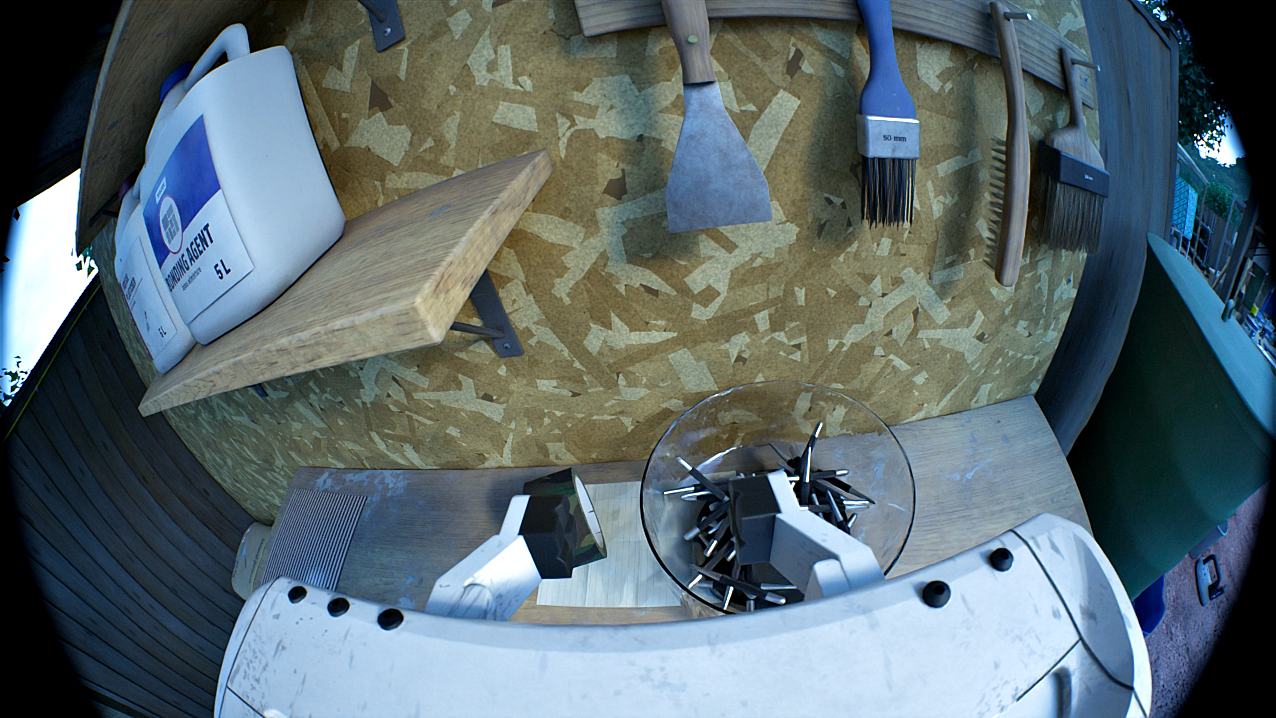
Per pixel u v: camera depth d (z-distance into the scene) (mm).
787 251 353
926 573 56
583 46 242
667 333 421
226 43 87
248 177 156
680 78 258
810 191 312
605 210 335
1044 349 401
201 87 81
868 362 436
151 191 102
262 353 155
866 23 185
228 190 144
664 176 314
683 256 362
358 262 197
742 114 274
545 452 563
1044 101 184
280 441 623
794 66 242
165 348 219
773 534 92
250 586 733
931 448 460
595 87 265
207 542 843
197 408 598
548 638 58
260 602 54
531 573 96
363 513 560
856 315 394
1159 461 164
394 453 596
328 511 570
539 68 253
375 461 620
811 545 80
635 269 373
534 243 357
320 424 564
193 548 743
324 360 156
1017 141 195
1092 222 215
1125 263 375
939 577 54
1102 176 168
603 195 326
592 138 293
